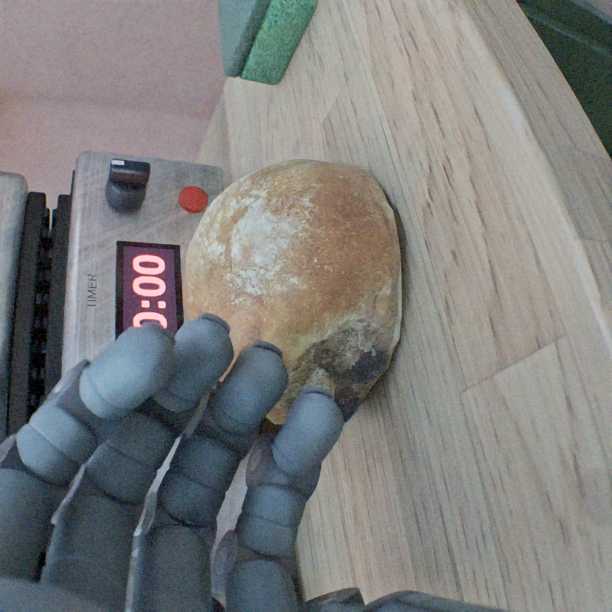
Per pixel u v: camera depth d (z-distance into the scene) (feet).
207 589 0.394
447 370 0.511
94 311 0.816
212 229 0.588
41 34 2.308
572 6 1.206
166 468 0.744
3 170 2.363
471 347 0.482
